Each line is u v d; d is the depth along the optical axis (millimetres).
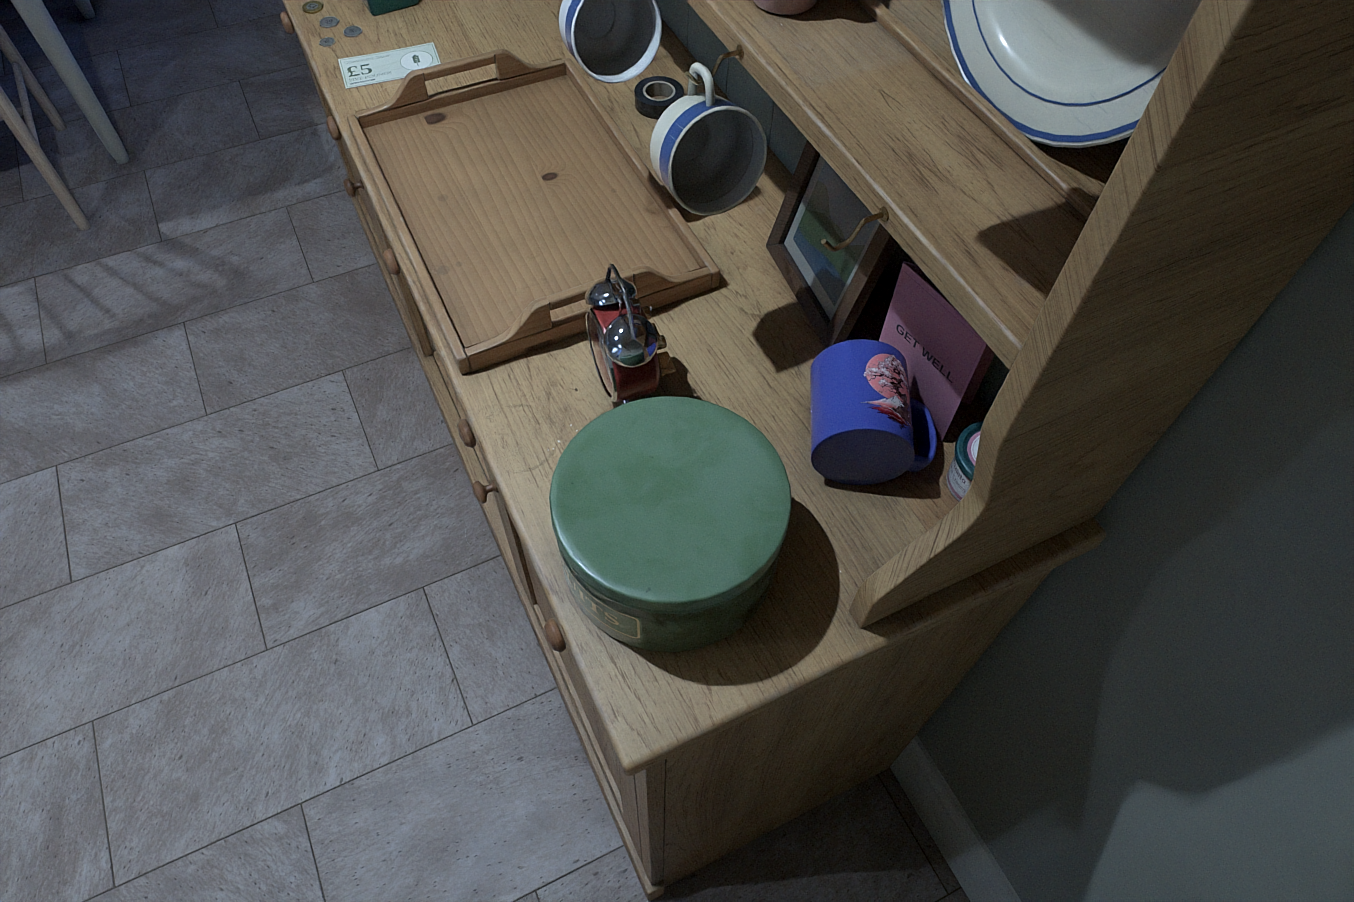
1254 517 678
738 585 657
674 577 659
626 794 1122
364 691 1604
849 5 704
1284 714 721
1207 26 339
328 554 1752
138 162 2376
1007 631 1064
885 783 1535
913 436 857
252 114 2497
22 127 2012
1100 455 671
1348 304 555
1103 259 428
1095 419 601
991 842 1322
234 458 1870
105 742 1545
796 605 758
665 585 655
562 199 1018
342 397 1963
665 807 953
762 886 1442
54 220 2249
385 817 1487
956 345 769
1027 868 1244
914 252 573
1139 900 1015
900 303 807
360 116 1067
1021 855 1247
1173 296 498
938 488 825
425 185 1026
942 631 896
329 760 1536
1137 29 545
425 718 1579
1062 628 959
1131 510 797
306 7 1231
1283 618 687
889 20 680
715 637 726
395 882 1434
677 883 1441
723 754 880
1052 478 661
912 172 595
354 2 1245
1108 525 832
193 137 2437
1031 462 610
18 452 1867
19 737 1546
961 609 768
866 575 775
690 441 726
